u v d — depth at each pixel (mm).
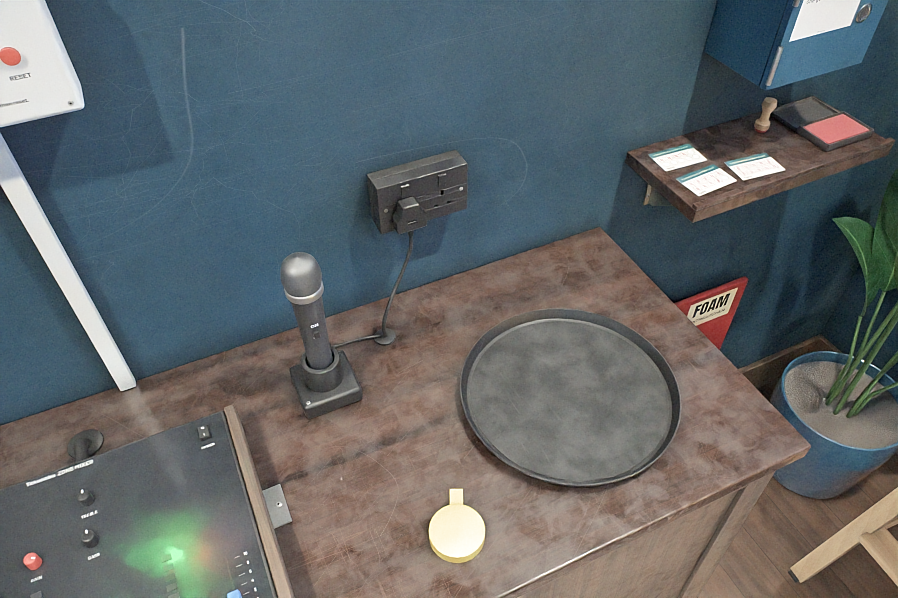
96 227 901
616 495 946
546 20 986
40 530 867
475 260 1257
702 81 1204
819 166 1186
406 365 1109
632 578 1144
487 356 1114
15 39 674
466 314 1185
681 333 1148
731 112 1291
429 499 946
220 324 1098
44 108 726
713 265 1625
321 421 1037
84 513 882
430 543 900
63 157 824
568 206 1269
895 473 1985
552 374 1086
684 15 1089
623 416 1030
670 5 1064
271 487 959
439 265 1225
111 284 966
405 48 921
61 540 858
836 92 1388
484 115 1050
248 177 947
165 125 851
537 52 1016
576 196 1260
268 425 1033
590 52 1058
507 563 883
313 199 1017
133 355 1065
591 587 1077
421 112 998
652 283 1231
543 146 1144
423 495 950
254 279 1068
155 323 1043
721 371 1092
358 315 1187
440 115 1016
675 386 1050
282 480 969
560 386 1070
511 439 1005
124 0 743
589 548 895
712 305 1669
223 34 810
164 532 863
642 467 959
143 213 916
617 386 1068
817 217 1685
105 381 1075
